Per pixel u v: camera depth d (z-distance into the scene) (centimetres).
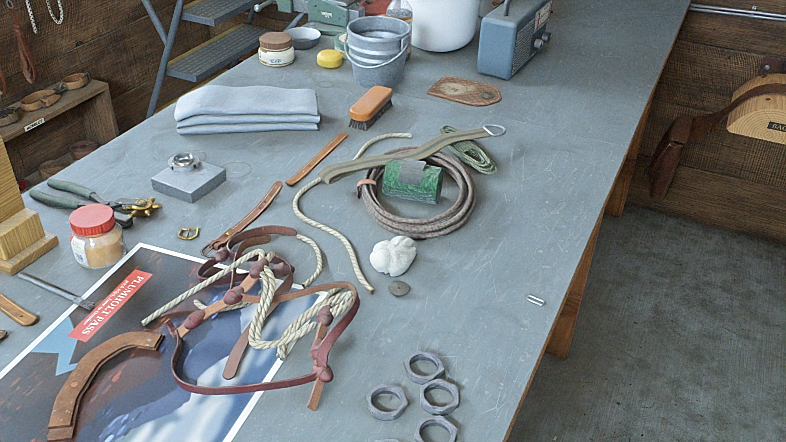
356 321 109.4
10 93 264.6
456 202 129.7
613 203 298.6
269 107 152.6
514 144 155.3
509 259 122.8
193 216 130.3
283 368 101.3
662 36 210.1
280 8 209.8
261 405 95.8
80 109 295.8
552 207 136.1
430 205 135.4
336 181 141.3
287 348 104.3
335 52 185.4
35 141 281.6
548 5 190.3
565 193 140.1
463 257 122.9
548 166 148.3
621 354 235.9
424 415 95.3
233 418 93.8
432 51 195.9
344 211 133.0
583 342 239.9
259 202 133.3
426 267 120.4
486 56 179.4
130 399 95.9
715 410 218.0
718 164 281.0
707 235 291.4
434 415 95.3
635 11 227.0
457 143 150.1
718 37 256.5
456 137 149.4
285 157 148.1
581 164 149.3
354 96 172.1
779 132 221.2
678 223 297.7
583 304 255.3
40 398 95.6
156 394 96.7
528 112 167.9
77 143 295.4
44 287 112.7
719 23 254.0
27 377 98.4
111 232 119.2
